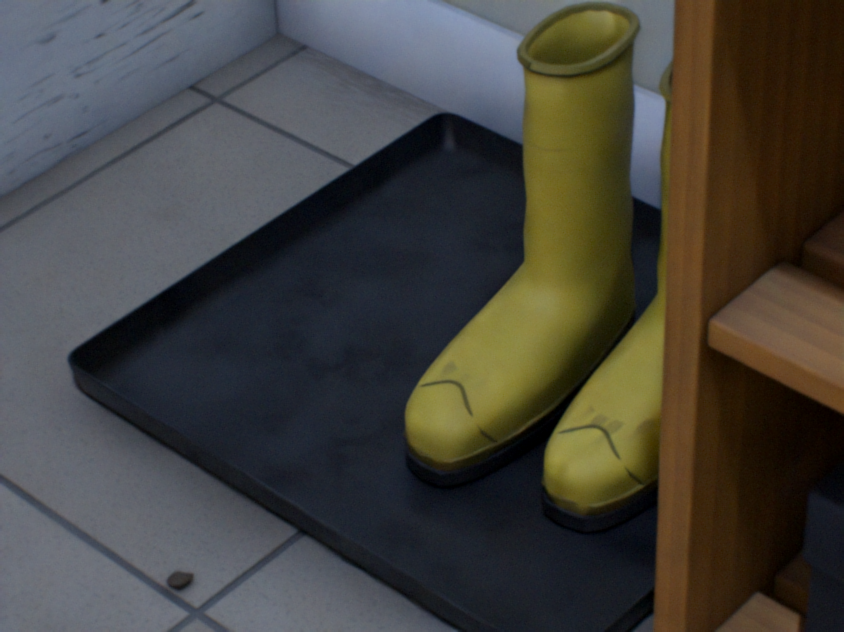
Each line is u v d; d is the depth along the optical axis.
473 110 1.470
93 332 1.323
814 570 0.972
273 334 1.312
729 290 0.916
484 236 1.377
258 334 1.313
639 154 1.383
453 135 1.446
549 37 1.176
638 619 1.120
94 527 1.196
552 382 1.214
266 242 1.359
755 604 1.051
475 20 1.441
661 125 1.361
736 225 0.898
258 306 1.333
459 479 1.201
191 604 1.150
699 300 0.901
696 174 0.867
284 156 1.455
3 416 1.268
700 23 0.826
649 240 1.363
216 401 1.268
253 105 1.502
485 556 1.166
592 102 1.154
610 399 1.178
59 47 1.417
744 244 0.910
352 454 1.230
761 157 0.892
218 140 1.472
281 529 1.190
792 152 0.910
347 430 1.245
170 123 1.490
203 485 1.218
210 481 1.221
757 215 0.909
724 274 0.907
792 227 0.936
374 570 1.149
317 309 1.329
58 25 1.409
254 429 1.249
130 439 1.249
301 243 1.376
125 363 1.295
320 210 1.386
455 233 1.381
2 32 1.375
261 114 1.494
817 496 0.945
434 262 1.359
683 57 0.841
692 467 0.956
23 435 1.255
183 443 1.218
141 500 1.211
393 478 1.214
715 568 1.013
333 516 1.193
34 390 1.285
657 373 1.183
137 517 1.201
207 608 1.149
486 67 1.442
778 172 0.908
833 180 0.948
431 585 1.151
